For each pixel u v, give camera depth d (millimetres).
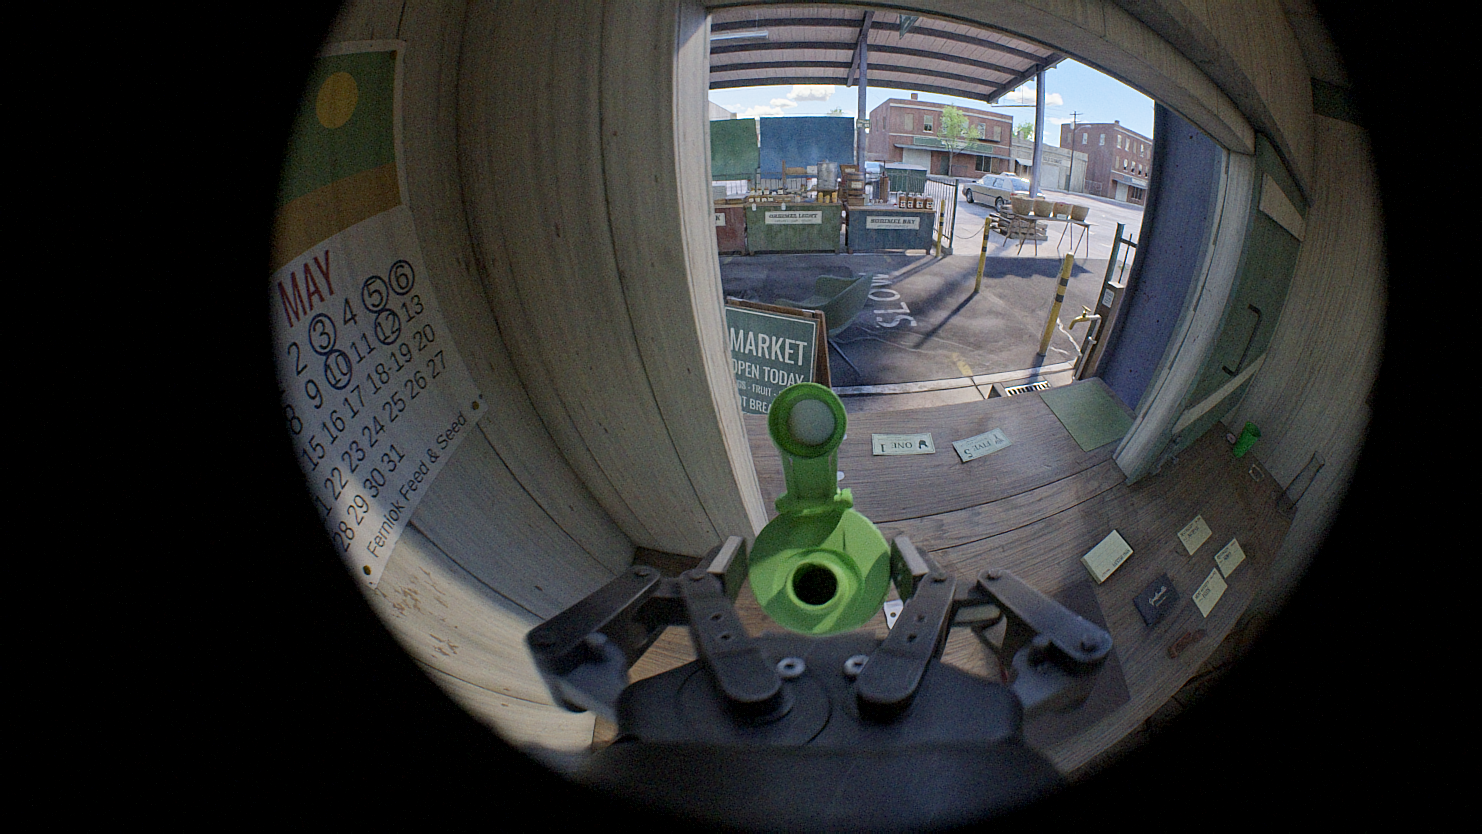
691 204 236
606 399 277
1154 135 669
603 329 245
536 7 132
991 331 2976
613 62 167
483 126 163
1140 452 481
